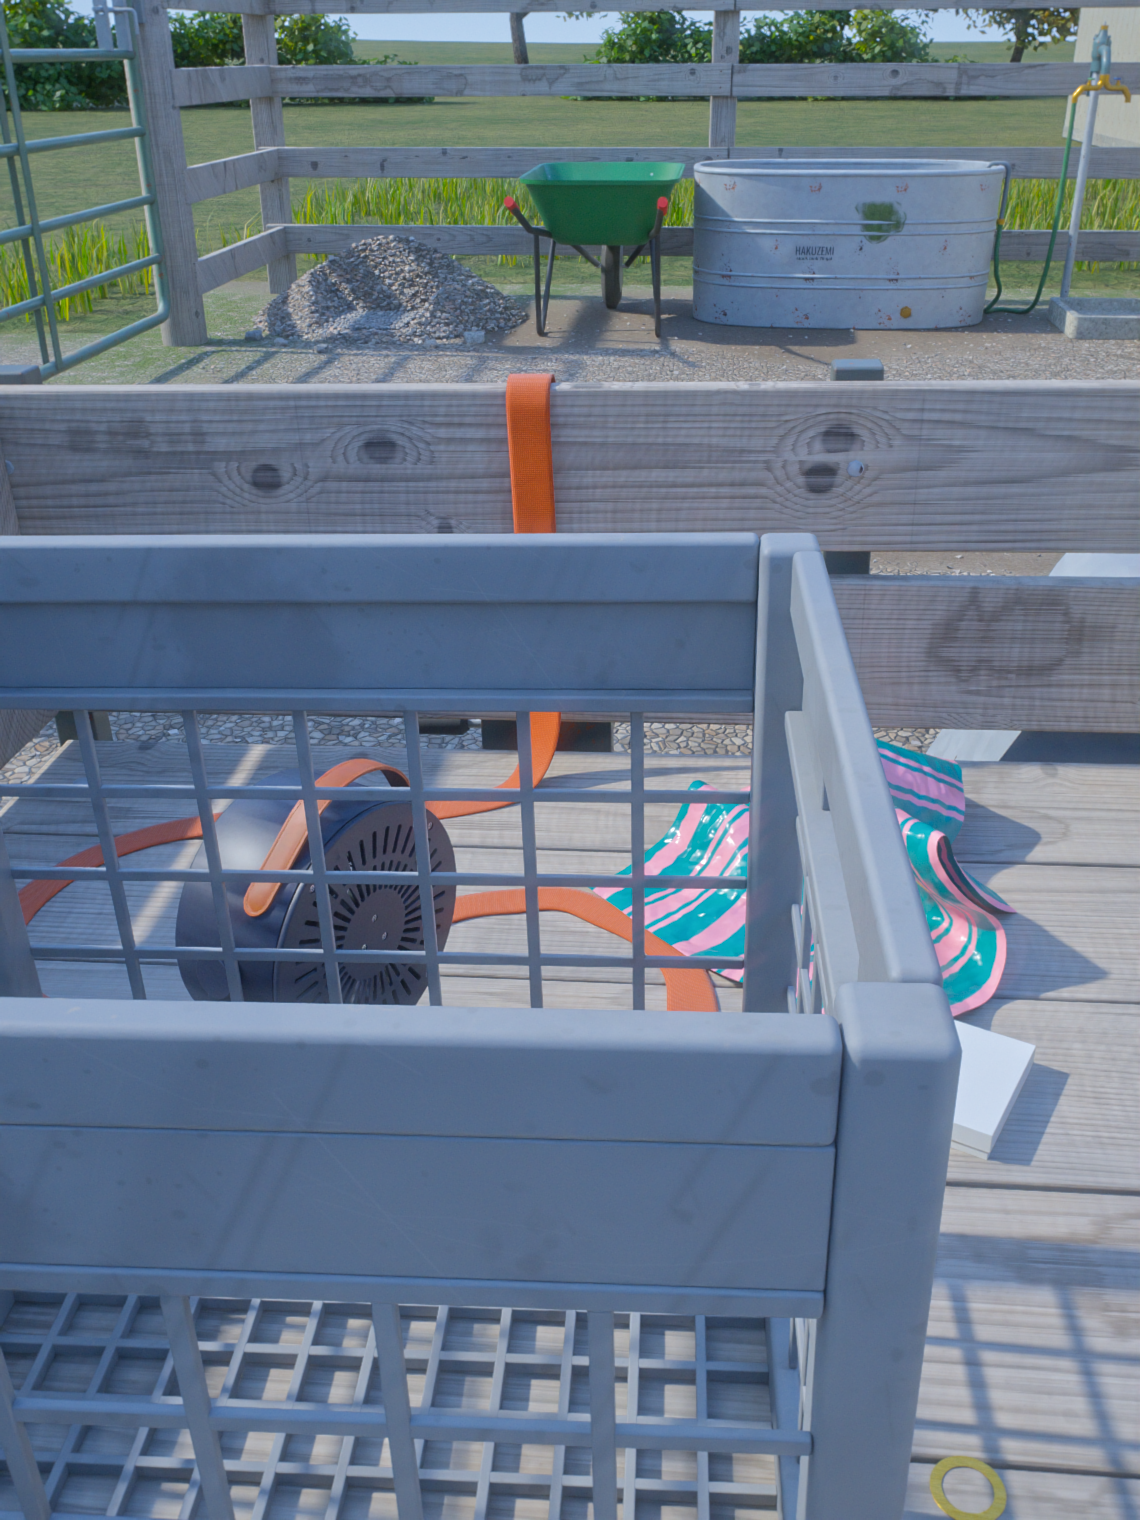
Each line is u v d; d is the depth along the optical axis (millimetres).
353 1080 288
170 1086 292
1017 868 1042
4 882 659
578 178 5750
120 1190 308
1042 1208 739
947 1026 280
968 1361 655
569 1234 305
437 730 1358
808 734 548
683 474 1117
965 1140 772
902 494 1106
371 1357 653
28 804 1173
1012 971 928
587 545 564
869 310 5430
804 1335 547
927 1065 276
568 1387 636
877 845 343
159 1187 307
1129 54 14108
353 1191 303
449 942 976
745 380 4642
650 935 972
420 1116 291
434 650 597
